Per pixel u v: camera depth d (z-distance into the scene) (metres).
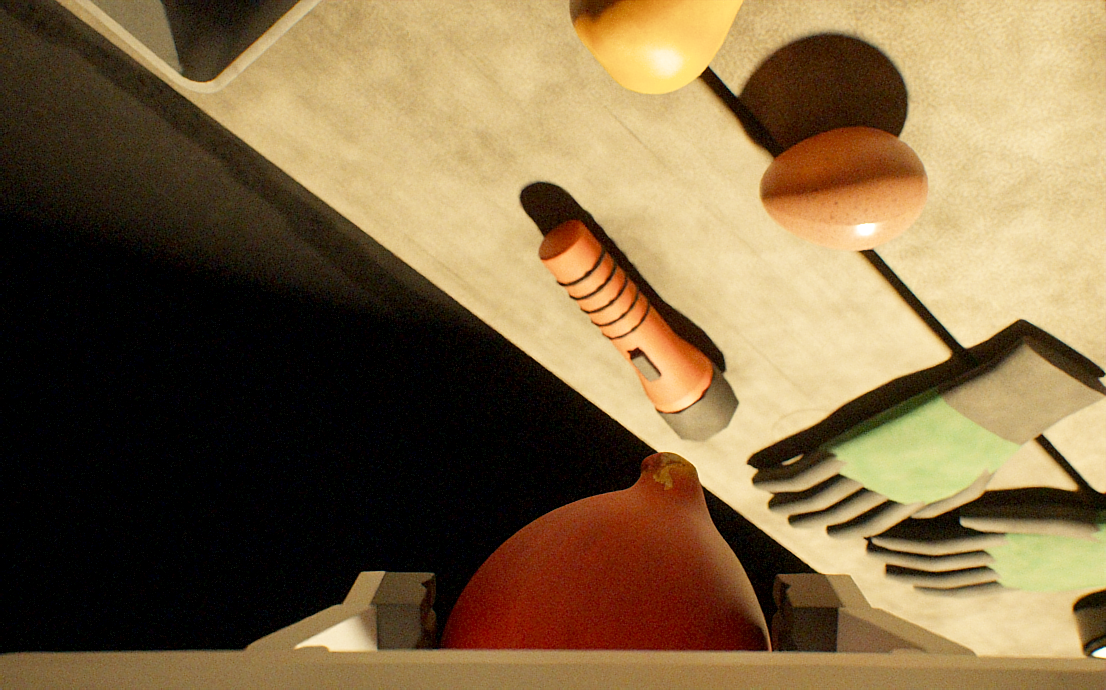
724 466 0.706
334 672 0.131
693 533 0.191
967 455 0.609
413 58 0.468
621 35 0.370
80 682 0.130
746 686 0.128
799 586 0.180
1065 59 0.423
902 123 0.459
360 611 0.168
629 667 0.133
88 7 0.425
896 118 0.457
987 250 0.513
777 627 0.186
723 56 0.444
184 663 0.134
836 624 0.172
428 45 0.461
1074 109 0.442
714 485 0.728
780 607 0.183
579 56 0.454
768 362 0.608
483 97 0.480
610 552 0.179
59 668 0.133
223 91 0.501
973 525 0.686
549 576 0.177
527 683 0.129
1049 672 0.133
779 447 0.678
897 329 0.568
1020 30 0.416
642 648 0.166
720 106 0.466
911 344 0.576
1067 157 0.462
